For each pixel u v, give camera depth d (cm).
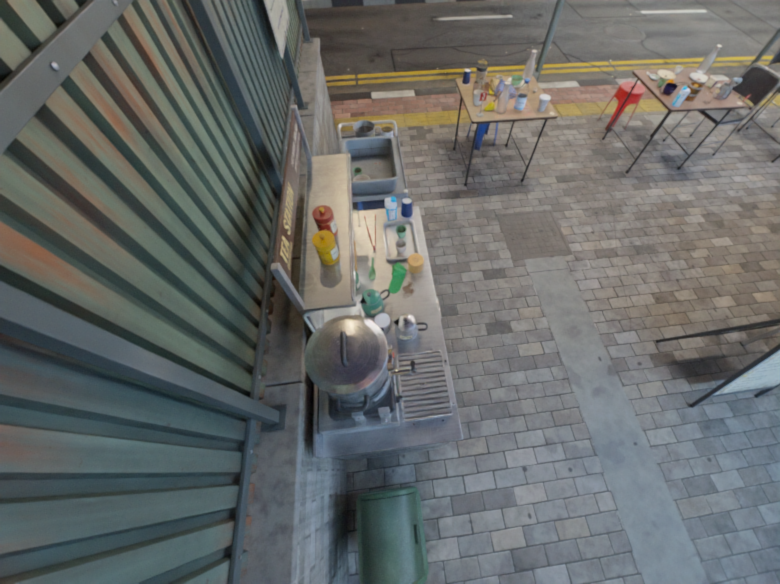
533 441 210.5
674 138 351.1
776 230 306.1
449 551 180.8
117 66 61.9
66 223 48.8
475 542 182.9
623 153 364.9
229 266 100.9
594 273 279.0
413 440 130.4
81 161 54.6
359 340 92.3
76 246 50.2
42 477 43.0
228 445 92.2
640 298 266.3
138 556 55.2
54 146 48.0
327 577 132.8
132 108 65.0
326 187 146.0
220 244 95.7
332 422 120.7
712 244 296.6
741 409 220.4
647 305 263.1
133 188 63.4
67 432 46.3
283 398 117.4
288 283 99.1
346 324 95.6
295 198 122.7
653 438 211.2
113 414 53.7
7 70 42.7
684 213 316.9
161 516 61.5
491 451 207.3
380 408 114.4
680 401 223.5
